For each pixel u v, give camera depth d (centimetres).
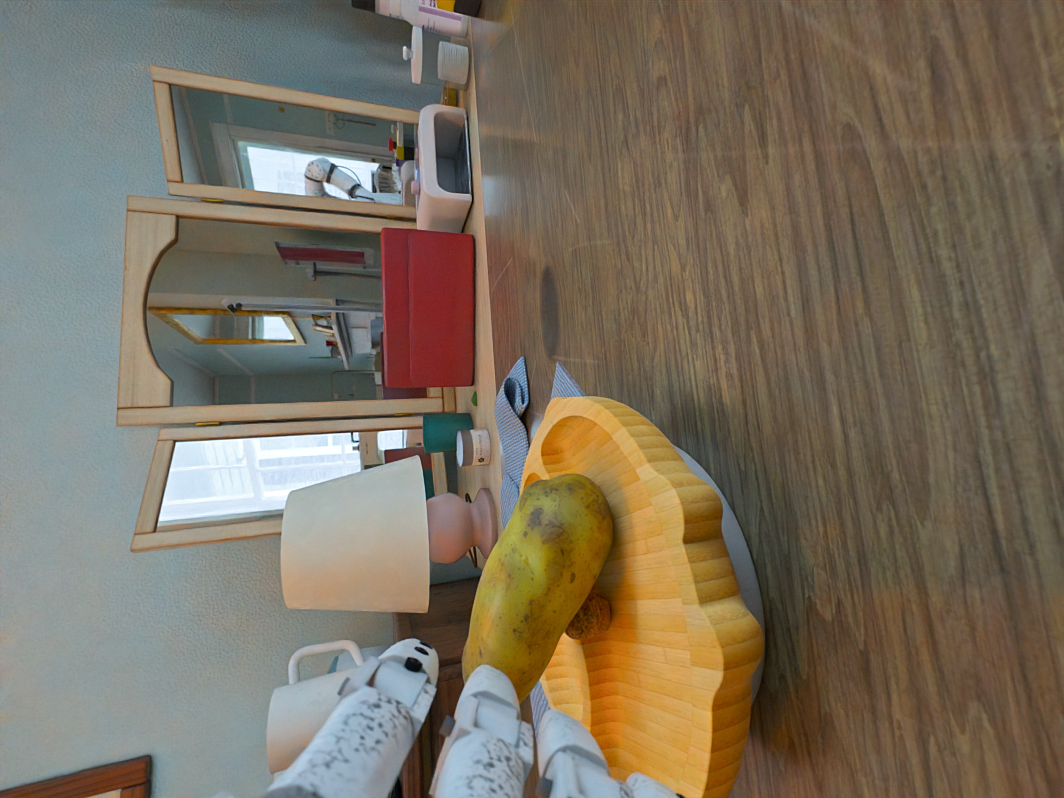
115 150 102.4
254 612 97.3
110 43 105.5
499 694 9.9
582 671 22.8
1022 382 10.9
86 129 101.3
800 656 17.0
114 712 87.6
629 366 27.7
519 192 47.2
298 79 118.5
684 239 22.5
